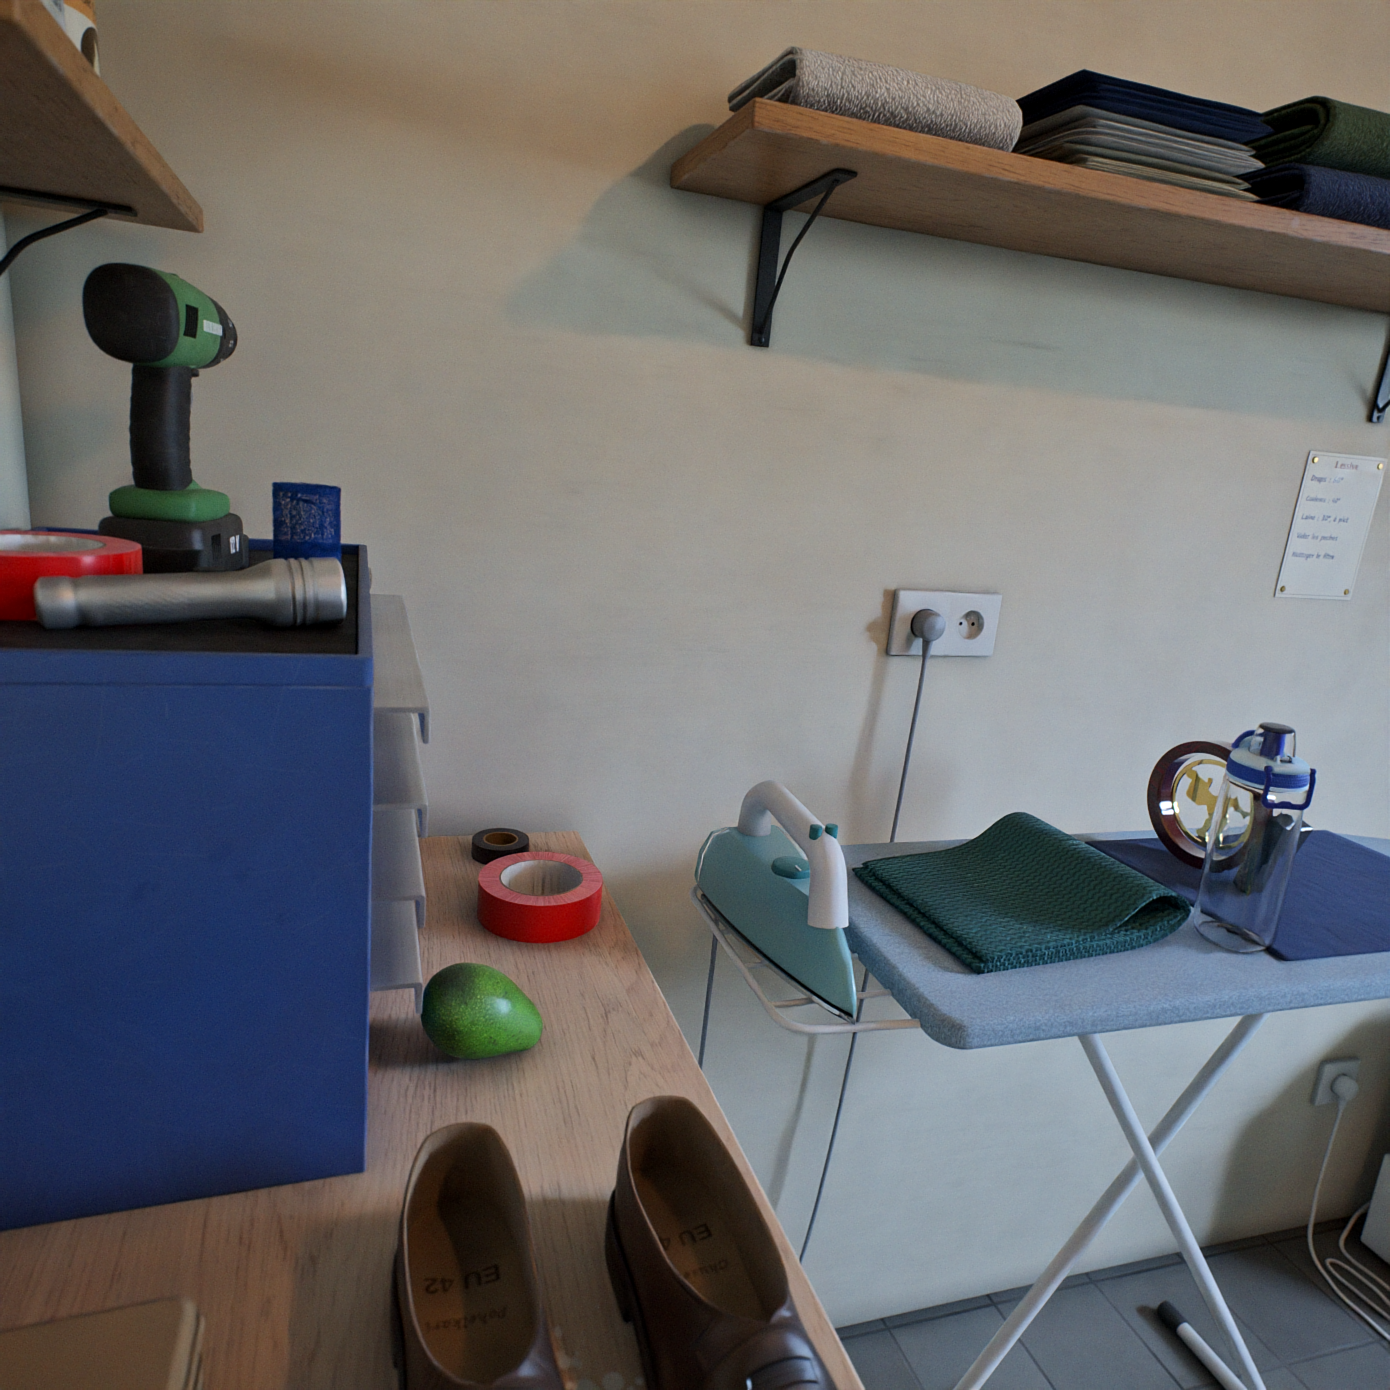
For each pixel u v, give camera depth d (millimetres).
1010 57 1122
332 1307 522
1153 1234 1756
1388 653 1564
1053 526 1305
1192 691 1457
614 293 1050
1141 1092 1651
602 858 1221
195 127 900
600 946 906
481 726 1127
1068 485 1295
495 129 975
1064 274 1213
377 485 1025
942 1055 1488
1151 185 952
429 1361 419
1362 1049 1808
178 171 904
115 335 675
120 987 537
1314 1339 1641
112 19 863
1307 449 1406
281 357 967
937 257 1155
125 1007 540
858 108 869
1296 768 959
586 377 1064
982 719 1350
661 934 1276
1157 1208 1742
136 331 675
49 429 923
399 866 665
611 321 1057
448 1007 689
